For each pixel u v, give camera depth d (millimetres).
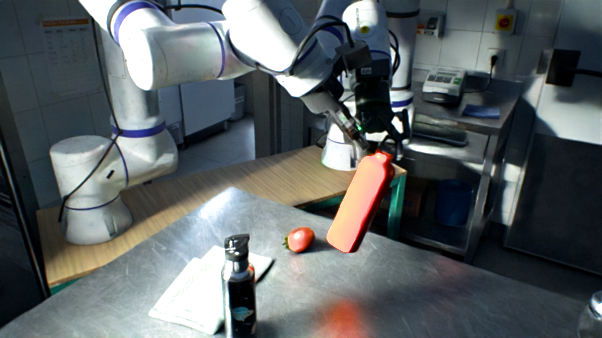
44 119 1718
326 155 1813
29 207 1747
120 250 1279
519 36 2217
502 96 2279
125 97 1250
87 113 1868
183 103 3627
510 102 2183
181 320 827
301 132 3145
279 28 695
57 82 1725
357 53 754
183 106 3635
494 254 2536
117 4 768
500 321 851
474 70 2385
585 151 2166
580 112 2119
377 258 1024
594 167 2172
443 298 906
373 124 902
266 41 704
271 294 910
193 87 3683
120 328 823
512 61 2274
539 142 2259
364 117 901
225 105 4091
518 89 2292
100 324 831
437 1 2357
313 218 1179
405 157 2787
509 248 2592
